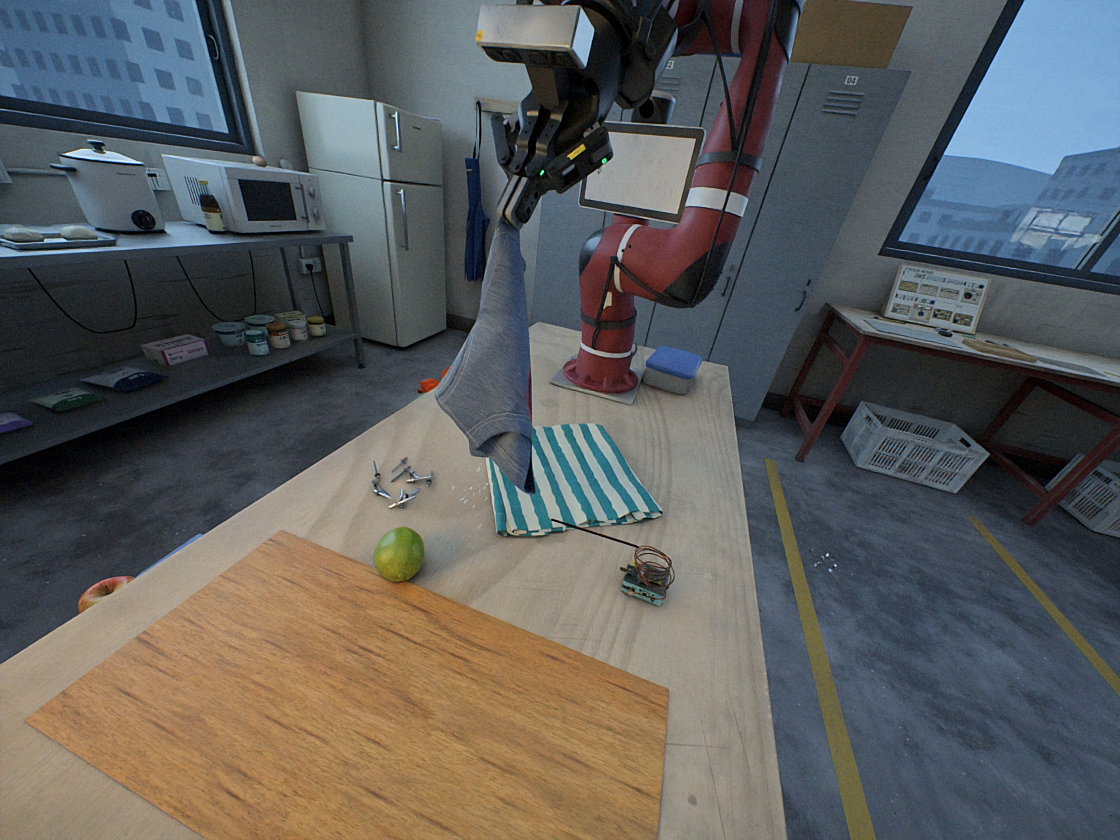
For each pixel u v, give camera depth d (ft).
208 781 0.993
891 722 3.637
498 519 1.839
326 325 8.055
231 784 0.994
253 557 1.543
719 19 2.012
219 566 1.497
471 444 1.381
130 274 5.709
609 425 2.835
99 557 3.950
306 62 7.514
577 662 1.369
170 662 1.202
